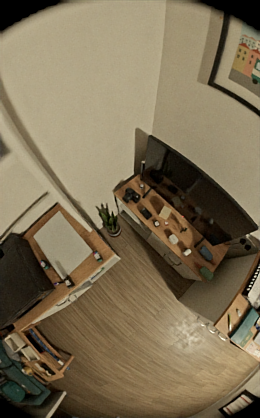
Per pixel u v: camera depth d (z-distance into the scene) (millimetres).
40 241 612
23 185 467
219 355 833
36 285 414
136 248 1396
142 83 463
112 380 761
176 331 1049
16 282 403
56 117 368
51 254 590
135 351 963
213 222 699
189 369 799
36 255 587
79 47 175
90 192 899
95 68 286
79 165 649
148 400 555
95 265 582
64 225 647
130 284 1259
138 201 1025
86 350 945
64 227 643
